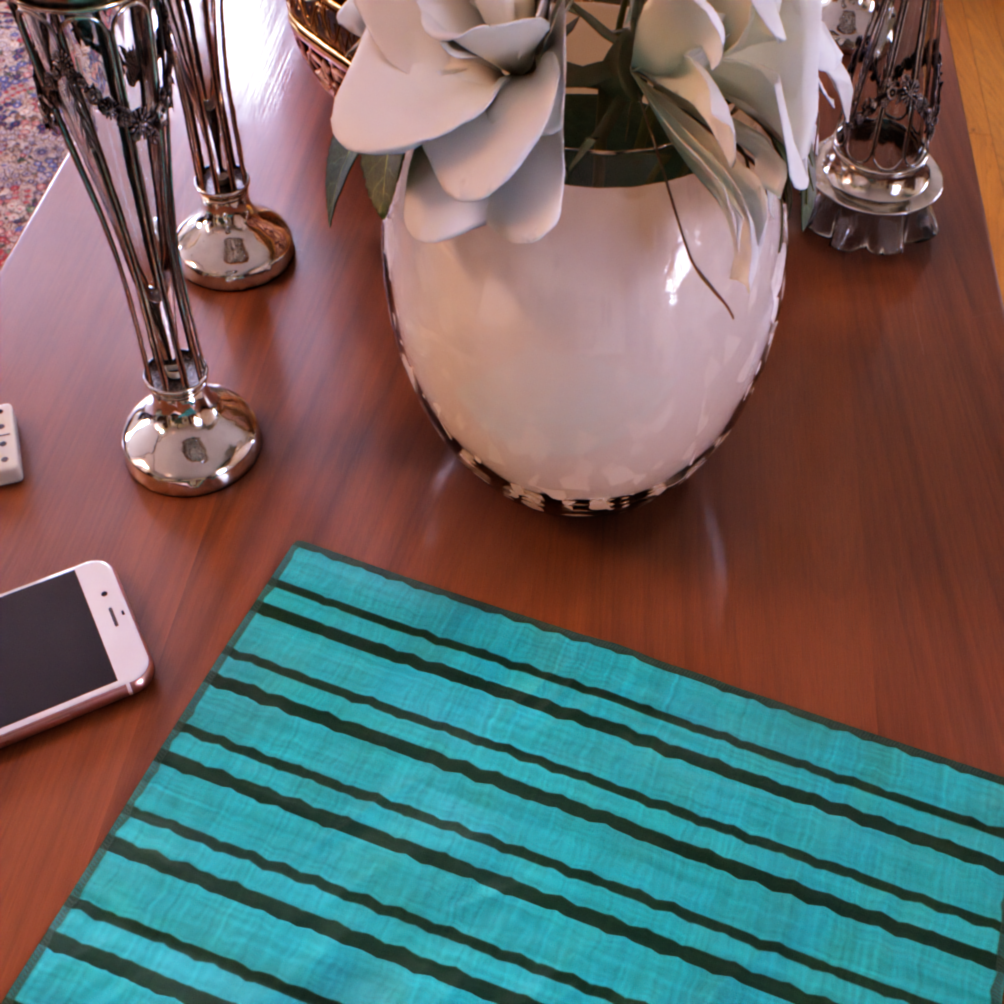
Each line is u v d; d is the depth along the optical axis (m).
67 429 0.569
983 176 1.664
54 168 1.549
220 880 0.439
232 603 0.514
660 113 0.405
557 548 0.542
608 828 0.458
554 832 0.457
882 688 0.506
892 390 0.616
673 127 0.404
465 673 0.498
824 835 0.462
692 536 0.551
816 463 0.582
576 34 0.514
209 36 0.561
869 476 0.579
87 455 0.560
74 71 0.416
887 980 0.430
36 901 0.432
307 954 0.424
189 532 0.536
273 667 0.495
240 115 0.730
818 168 0.678
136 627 0.494
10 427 0.555
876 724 0.496
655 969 0.428
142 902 0.432
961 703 0.504
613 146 0.491
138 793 0.458
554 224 0.388
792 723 0.492
